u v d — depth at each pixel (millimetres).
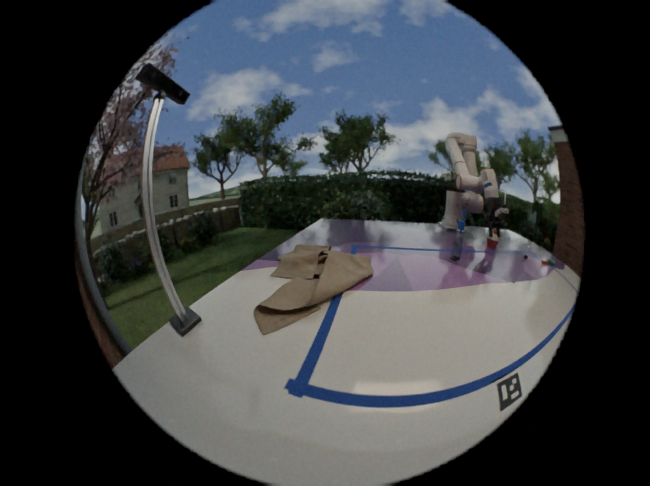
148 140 100
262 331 217
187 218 3280
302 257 441
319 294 284
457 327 185
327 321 251
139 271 1416
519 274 242
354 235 733
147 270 1667
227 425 51
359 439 59
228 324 221
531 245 395
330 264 408
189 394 67
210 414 55
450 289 291
